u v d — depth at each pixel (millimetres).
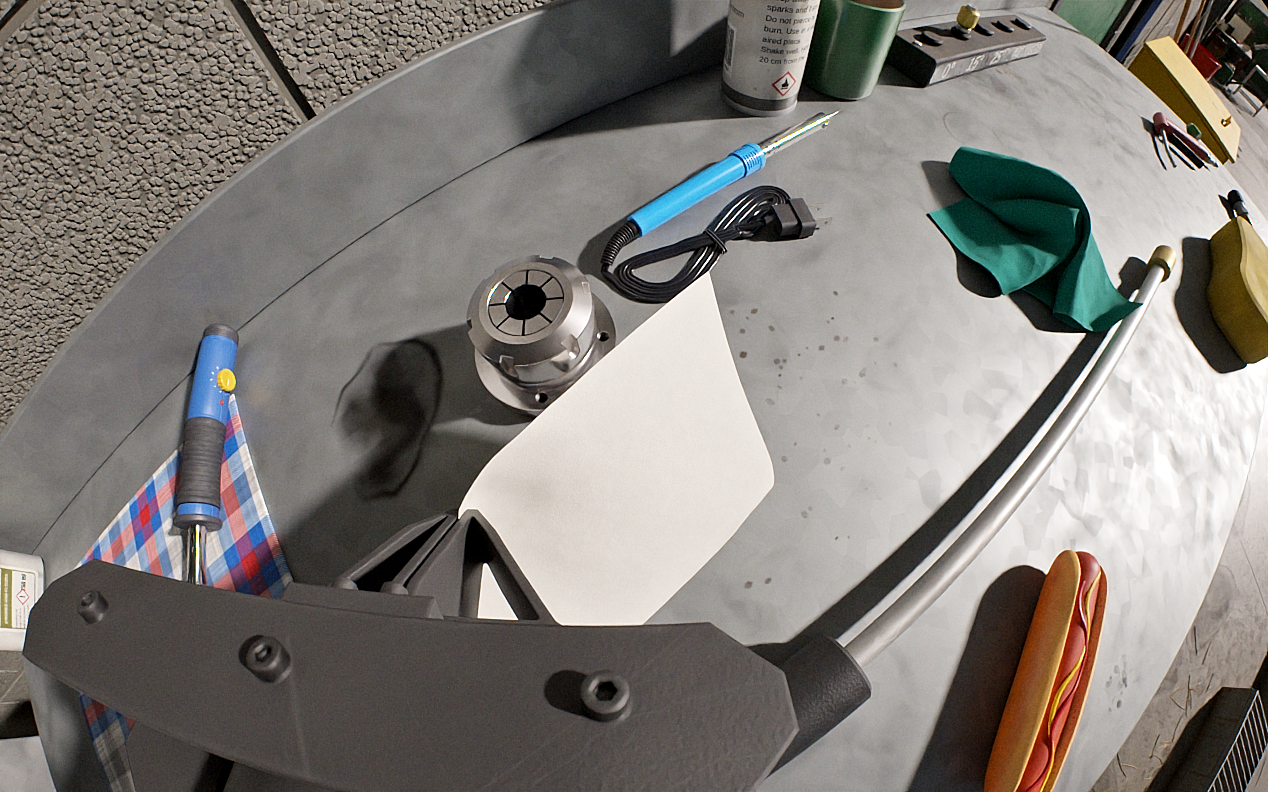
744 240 279
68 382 196
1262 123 2018
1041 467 196
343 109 217
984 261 255
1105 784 704
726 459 192
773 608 210
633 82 323
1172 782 629
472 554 110
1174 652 167
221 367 253
